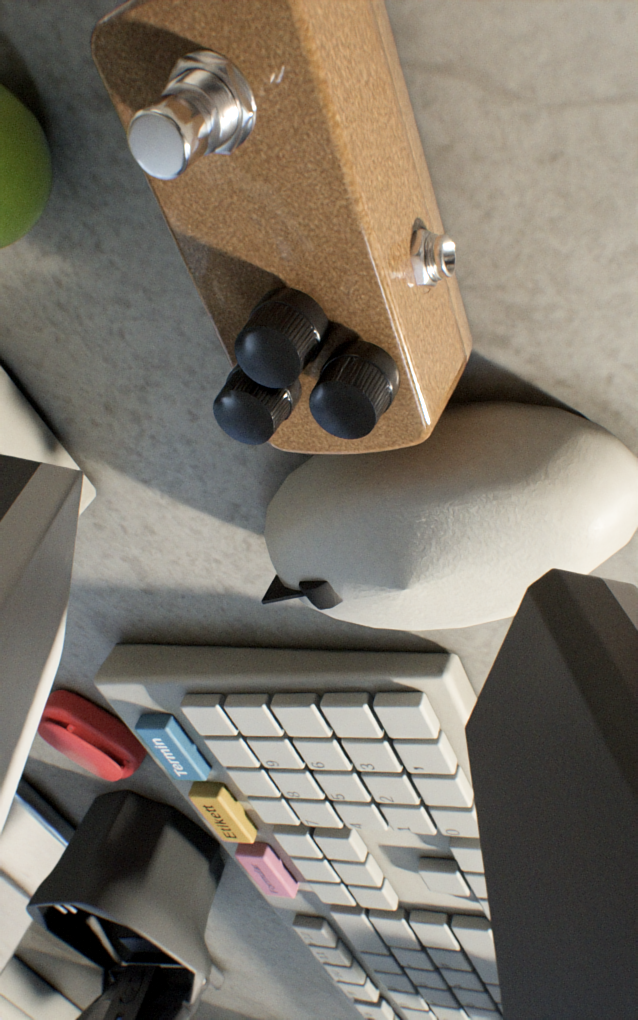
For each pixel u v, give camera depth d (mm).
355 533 209
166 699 322
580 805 56
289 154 145
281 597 237
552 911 57
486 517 191
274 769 322
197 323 223
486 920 358
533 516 187
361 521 206
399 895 371
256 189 152
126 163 199
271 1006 614
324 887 373
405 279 162
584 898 54
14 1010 541
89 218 213
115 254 218
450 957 382
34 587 58
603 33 147
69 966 762
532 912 60
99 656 361
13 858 557
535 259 178
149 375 241
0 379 257
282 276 162
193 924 415
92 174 204
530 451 188
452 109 165
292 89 138
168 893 413
